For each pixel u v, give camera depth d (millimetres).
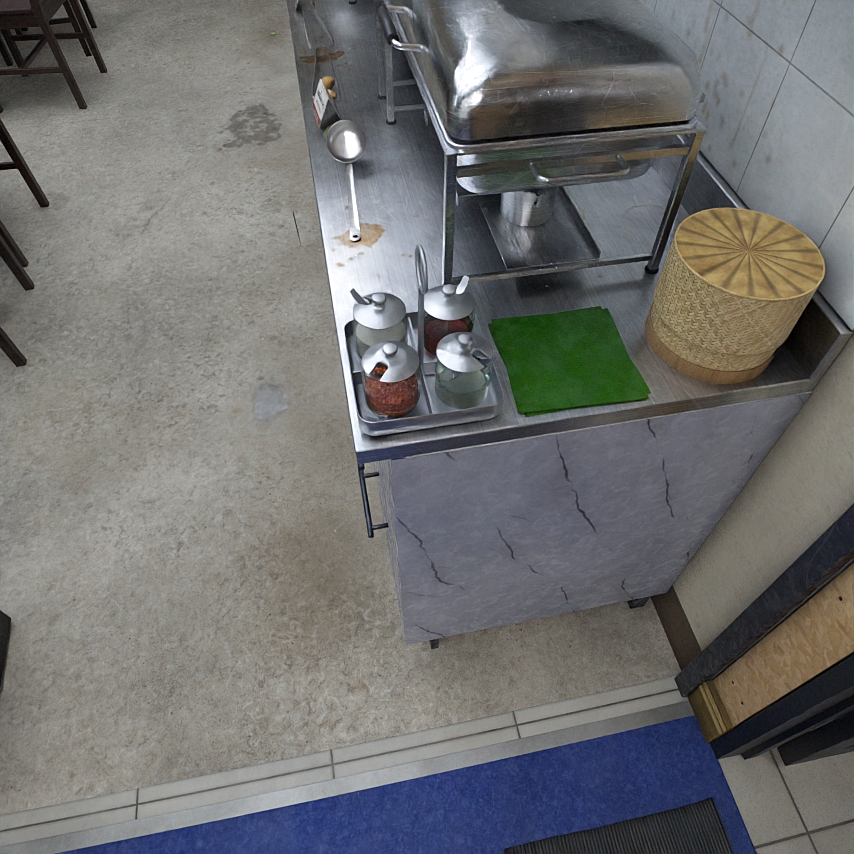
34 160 2799
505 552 1142
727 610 1245
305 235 2470
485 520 1032
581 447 916
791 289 779
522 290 1008
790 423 985
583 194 1170
